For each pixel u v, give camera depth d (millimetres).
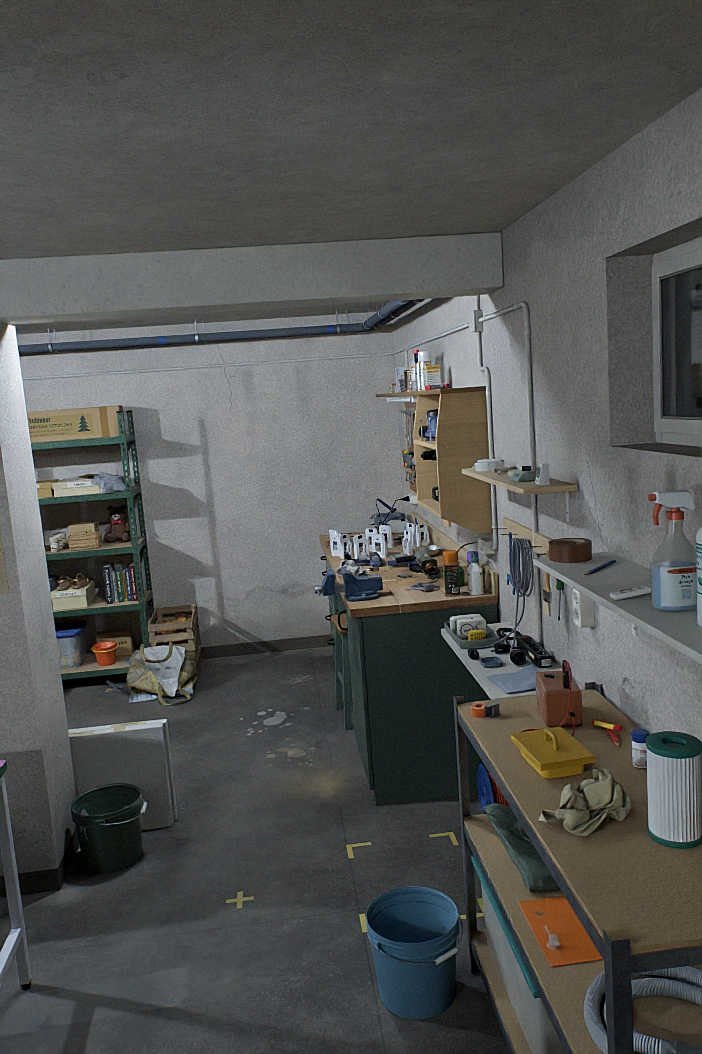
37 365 5579
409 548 4586
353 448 5880
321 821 3571
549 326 2683
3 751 3108
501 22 1321
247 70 1434
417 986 2387
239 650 6003
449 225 2912
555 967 1863
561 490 2544
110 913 3034
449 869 3147
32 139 1708
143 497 5777
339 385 5806
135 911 3034
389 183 2269
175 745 4491
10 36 1248
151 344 5382
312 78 1490
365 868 3194
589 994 1733
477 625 3251
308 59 1406
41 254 2901
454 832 3404
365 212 2605
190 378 5694
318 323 5730
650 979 1762
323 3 1213
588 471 2462
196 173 2036
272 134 1783
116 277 2975
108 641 5669
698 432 2033
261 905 3010
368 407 5849
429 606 3553
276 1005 2512
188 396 5710
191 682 5281
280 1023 2439
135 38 1282
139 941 2862
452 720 3650
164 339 5368
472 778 3699
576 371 2487
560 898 2101
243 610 5965
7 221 2390
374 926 2550
